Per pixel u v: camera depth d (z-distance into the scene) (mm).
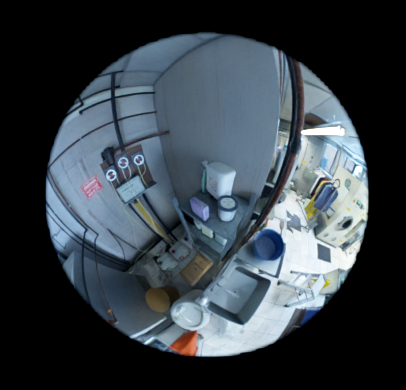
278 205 1250
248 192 648
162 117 727
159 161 1156
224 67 158
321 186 921
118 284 360
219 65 153
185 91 400
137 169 660
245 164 543
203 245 1194
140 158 596
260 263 656
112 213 757
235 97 299
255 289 582
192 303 451
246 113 337
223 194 558
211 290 470
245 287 652
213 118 471
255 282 673
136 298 389
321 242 902
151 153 1001
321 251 726
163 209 1554
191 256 1492
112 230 772
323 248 739
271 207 278
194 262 1311
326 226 820
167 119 707
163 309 413
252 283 673
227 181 499
